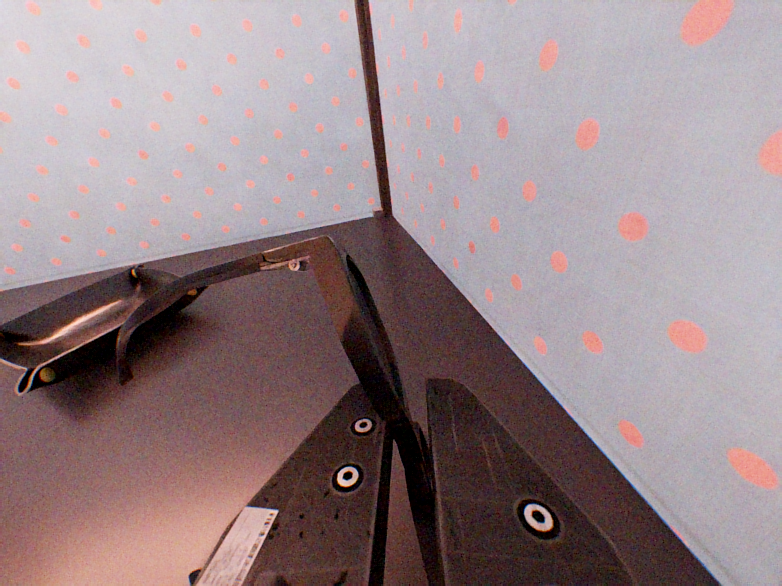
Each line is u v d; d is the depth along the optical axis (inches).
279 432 8.79
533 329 8.94
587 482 6.77
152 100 17.63
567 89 5.94
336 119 20.47
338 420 3.78
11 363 10.68
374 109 20.22
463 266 12.88
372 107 19.97
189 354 12.34
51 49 15.64
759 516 4.45
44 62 15.81
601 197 5.76
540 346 8.79
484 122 8.94
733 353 4.30
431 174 14.02
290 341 12.26
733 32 3.57
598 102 5.39
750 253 3.88
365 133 21.36
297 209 22.84
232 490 7.56
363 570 2.20
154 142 18.64
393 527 6.50
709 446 4.90
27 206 18.68
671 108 4.35
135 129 18.10
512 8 6.85
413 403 9.07
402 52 14.04
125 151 18.51
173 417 9.71
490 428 3.47
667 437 5.58
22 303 18.48
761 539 4.49
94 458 8.80
